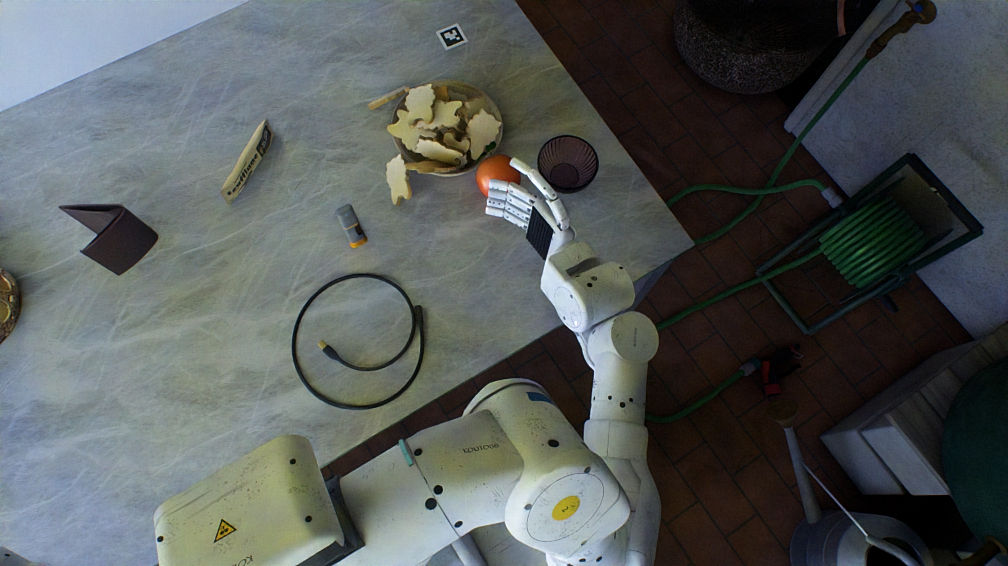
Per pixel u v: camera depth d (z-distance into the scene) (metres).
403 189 1.154
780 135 2.162
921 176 1.563
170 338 1.098
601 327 0.965
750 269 2.016
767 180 2.111
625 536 0.790
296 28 1.292
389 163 1.182
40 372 1.076
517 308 1.126
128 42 1.241
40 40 1.144
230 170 1.195
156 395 1.068
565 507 0.600
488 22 1.306
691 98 2.199
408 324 1.114
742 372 1.898
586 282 0.941
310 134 1.221
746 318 1.968
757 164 2.128
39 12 1.102
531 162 1.213
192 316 1.110
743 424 1.871
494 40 1.293
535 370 1.906
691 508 1.799
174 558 0.453
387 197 1.185
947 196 1.537
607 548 0.722
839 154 2.038
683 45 2.155
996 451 1.273
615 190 1.199
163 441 1.046
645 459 0.904
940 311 1.988
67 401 1.062
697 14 1.974
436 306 1.124
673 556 1.760
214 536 0.458
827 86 1.922
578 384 1.896
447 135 1.134
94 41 1.201
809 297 1.992
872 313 1.981
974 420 1.354
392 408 1.070
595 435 0.897
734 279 2.005
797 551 1.728
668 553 1.762
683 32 2.111
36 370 1.076
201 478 1.031
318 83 1.254
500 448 0.603
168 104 1.234
